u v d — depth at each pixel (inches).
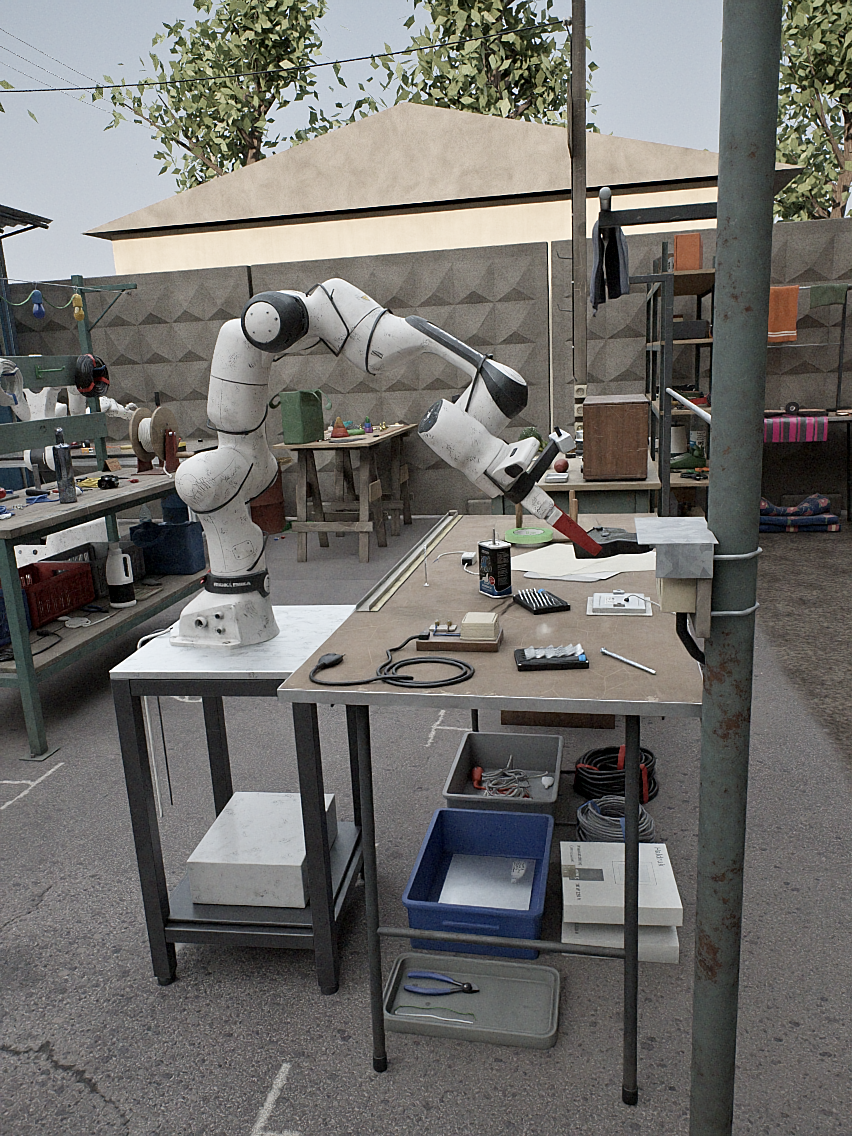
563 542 88.07
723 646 41.56
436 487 262.10
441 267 245.69
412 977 69.05
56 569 143.63
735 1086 57.54
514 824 84.23
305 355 260.52
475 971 69.02
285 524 262.33
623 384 243.25
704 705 43.23
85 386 155.41
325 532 231.66
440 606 67.60
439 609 66.81
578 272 159.91
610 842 83.81
